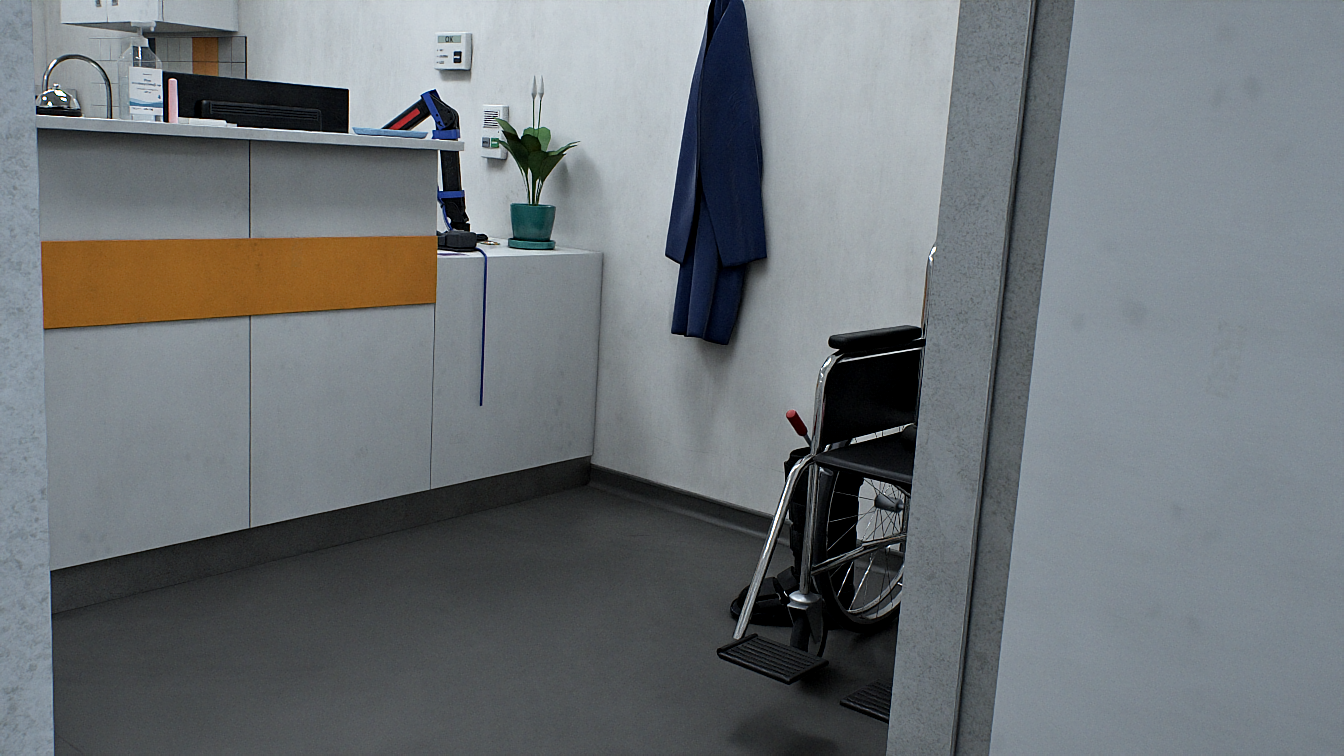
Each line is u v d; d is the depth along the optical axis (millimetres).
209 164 2761
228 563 2971
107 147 2585
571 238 3872
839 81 3195
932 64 3022
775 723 2349
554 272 3638
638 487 3787
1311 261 1195
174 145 2693
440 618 2761
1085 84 1318
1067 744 1405
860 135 3170
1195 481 1285
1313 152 1185
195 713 2254
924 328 2691
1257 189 1220
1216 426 1266
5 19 534
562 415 3762
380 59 4395
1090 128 1319
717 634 2764
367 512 3265
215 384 2858
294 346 3002
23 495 571
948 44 2990
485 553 3211
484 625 2736
